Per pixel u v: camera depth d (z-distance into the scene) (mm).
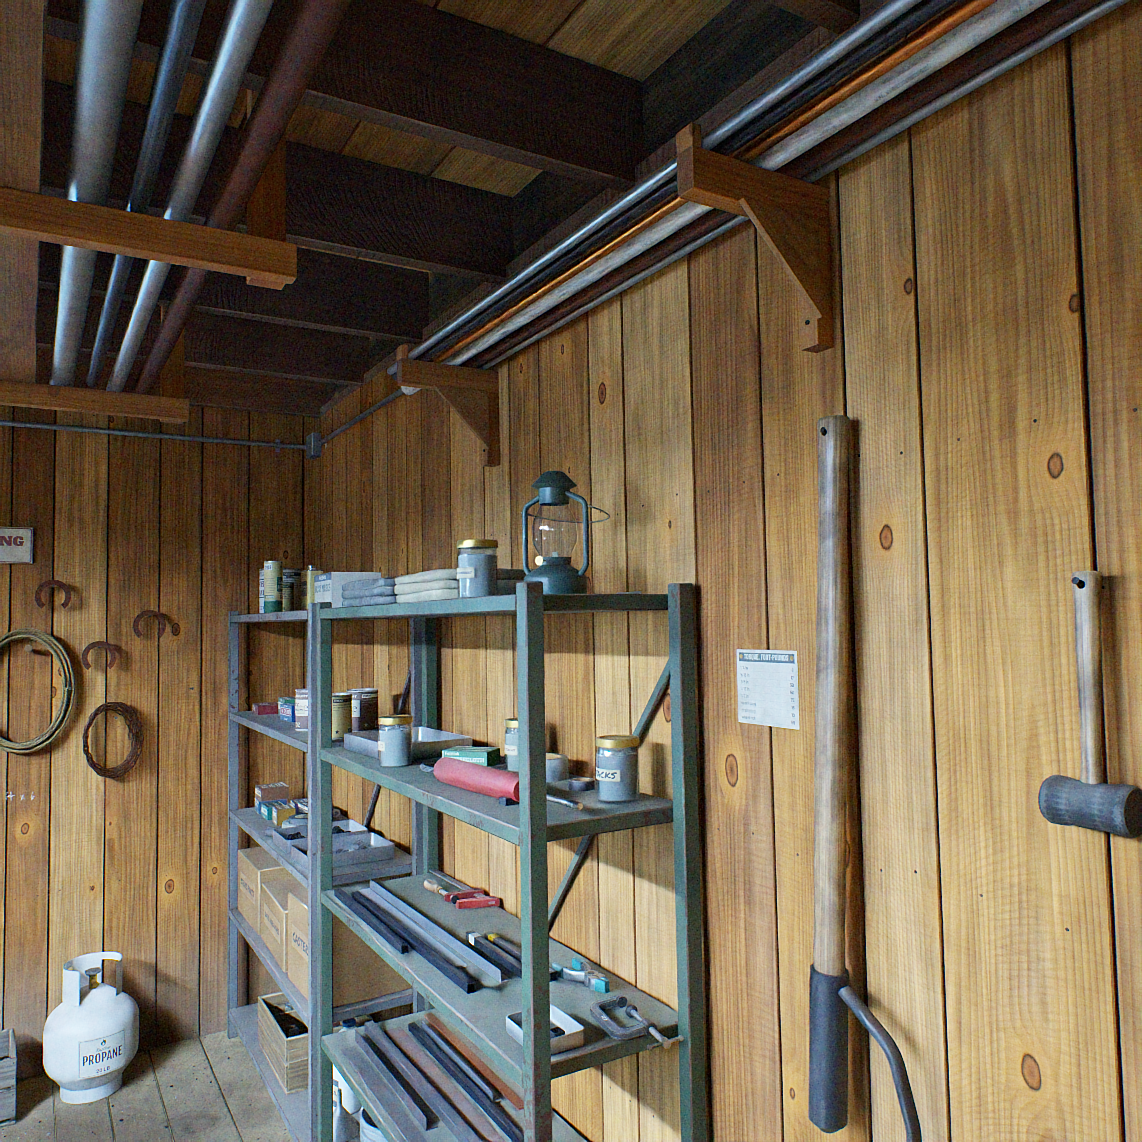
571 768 2129
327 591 2895
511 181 2396
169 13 994
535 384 2307
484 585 1849
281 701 3530
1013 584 1179
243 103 2018
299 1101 2961
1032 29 1080
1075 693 1107
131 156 1991
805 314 1451
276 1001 3385
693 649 1706
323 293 2817
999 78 1206
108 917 3571
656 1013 1731
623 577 1953
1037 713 1148
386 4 1663
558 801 1631
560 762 1999
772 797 1557
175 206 1426
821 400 1470
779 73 1562
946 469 1267
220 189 1408
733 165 1357
